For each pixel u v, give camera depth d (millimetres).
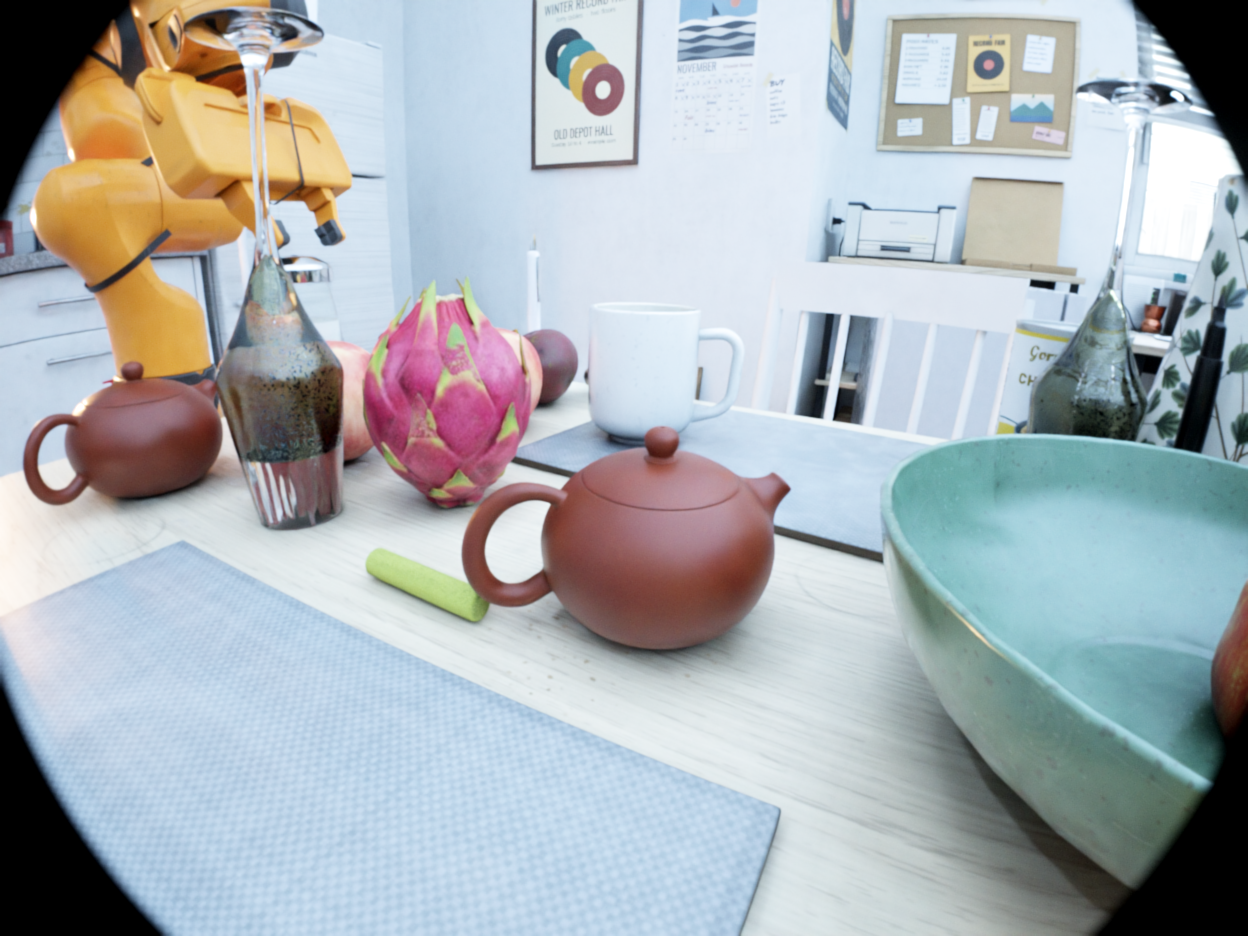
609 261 2222
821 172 1892
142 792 132
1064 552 236
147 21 347
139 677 173
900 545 145
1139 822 80
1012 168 2024
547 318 2429
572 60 2061
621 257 2194
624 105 2018
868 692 195
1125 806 82
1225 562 215
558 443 423
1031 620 211
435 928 111
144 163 568
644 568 185
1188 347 302
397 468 295
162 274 1312
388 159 2490
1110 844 87
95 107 563
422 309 275
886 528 158
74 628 191
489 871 125
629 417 403
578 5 1990
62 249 517
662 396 400
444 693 180
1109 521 242
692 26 1836
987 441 241
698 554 187
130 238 559
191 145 323
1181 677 183
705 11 1803
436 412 274
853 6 1973
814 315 2170
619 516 193
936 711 185
